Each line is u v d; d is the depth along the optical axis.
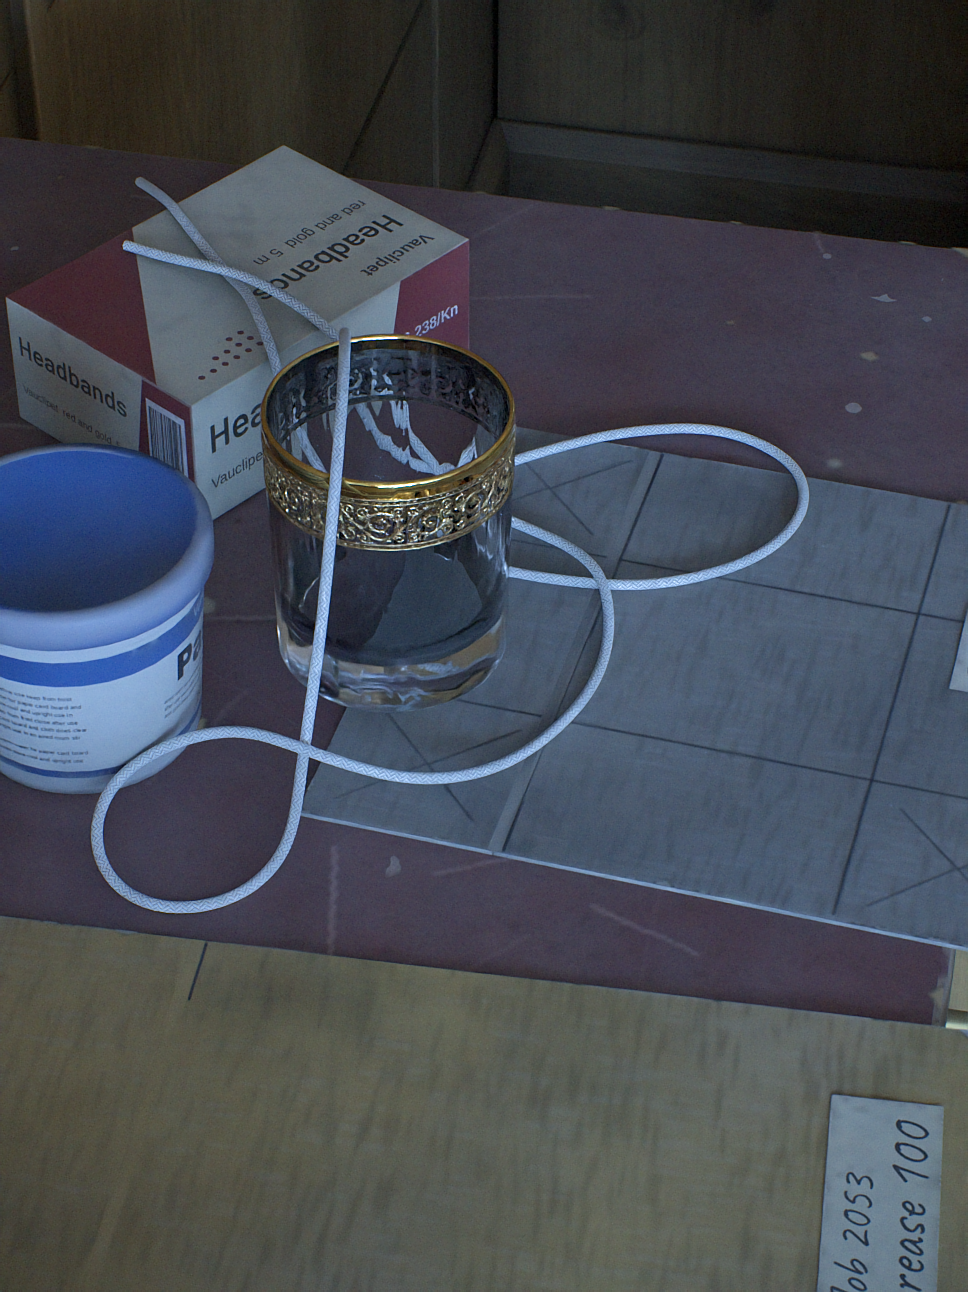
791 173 2.533
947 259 1.159
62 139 1.470
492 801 0.939
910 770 0.949
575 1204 0.824
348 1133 0.842
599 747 0.957
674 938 0.898
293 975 0.885
